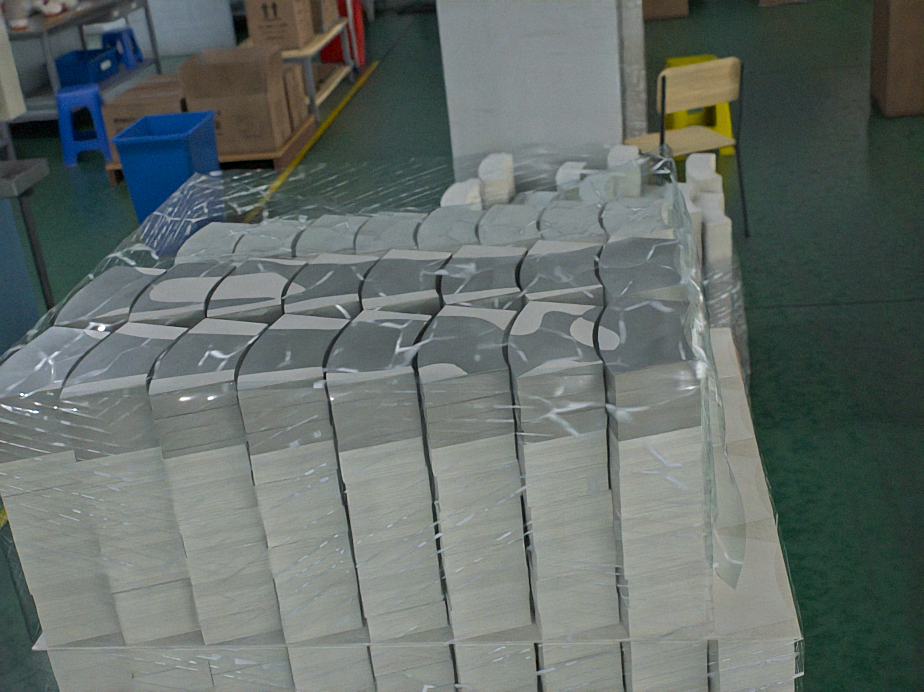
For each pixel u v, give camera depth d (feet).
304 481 5.135
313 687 5.554
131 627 5.514
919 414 12.894
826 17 33.399
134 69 33.114
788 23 33.165
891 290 15.949
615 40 14.713
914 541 10.829
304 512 5.192
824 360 14.282
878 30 24.045
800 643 9.728
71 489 5.314
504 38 14.840
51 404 5.153
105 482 5.209
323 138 26.598
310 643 5.421
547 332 5.158
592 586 5.224
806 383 13.798
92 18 31.483
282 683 5.658
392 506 5.142
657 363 4.766
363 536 5.168
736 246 18.000
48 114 28.722
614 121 15.125
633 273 5.678
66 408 5.047
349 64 31.479
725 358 7.626
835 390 13.574
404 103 28.943
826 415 13.076
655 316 5.197
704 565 5.159
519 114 15.212
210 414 5.061
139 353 5.398
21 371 5.347
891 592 10.203
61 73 31.355
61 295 19.021
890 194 19.432
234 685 5.604
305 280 6.038
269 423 5.010
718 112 22.136
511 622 5.362
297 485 5.135
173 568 5.447
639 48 18.580
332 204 22.012
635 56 18.615
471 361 4.967
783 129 23.540
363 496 5.093
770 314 15.639
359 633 5.451
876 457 12.191
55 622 5.556
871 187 19.842
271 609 5.489
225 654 5.535
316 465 5.126
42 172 15.210
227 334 5.496
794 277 16.687
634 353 4.881
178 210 19.908
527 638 5.299
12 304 16.276
